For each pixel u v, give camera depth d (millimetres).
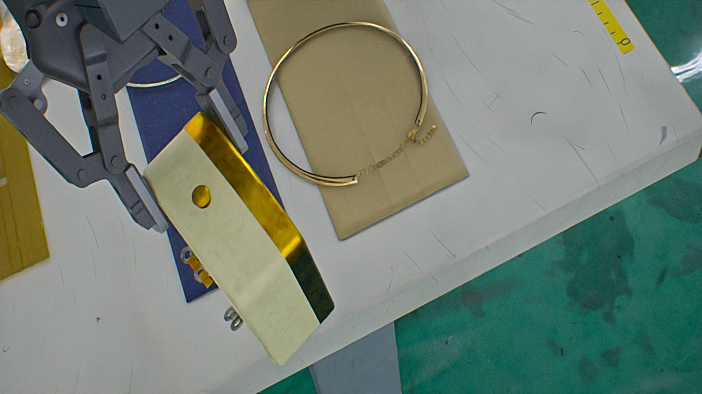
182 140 509
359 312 631
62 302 654
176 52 489
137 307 646
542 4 742
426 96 704
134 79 745
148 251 667
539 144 678
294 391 1419
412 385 1405
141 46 485
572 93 697
